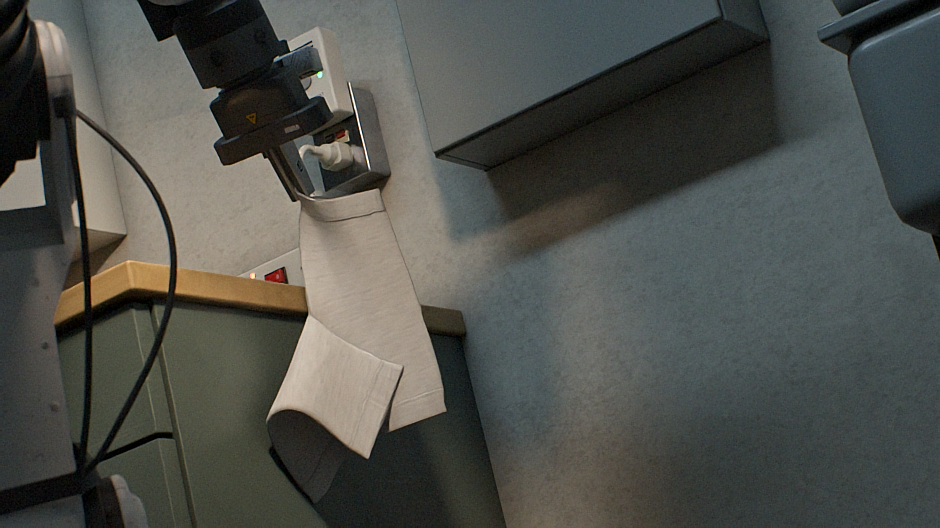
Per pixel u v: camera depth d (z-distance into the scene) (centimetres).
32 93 128.5
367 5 225.1
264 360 181.9
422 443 199.0
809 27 191.7
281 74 180.6
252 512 172.5
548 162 208.2
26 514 130.8
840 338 186.5
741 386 192.2
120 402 169.5
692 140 198.2
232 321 180.0
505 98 199.2
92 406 171.4
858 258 186.3
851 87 188.5
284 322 186.7
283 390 176.2
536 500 204.8
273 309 184.9
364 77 224.3
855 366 185.4
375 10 224.3
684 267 197.3
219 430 172.8
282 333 185.8
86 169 242.0
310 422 183.1
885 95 161.8
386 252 182.1
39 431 132.3
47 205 140.9
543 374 205.9
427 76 205.4
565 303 205.2
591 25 194.0
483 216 212.5
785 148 192.0
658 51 190.1
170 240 136.7
